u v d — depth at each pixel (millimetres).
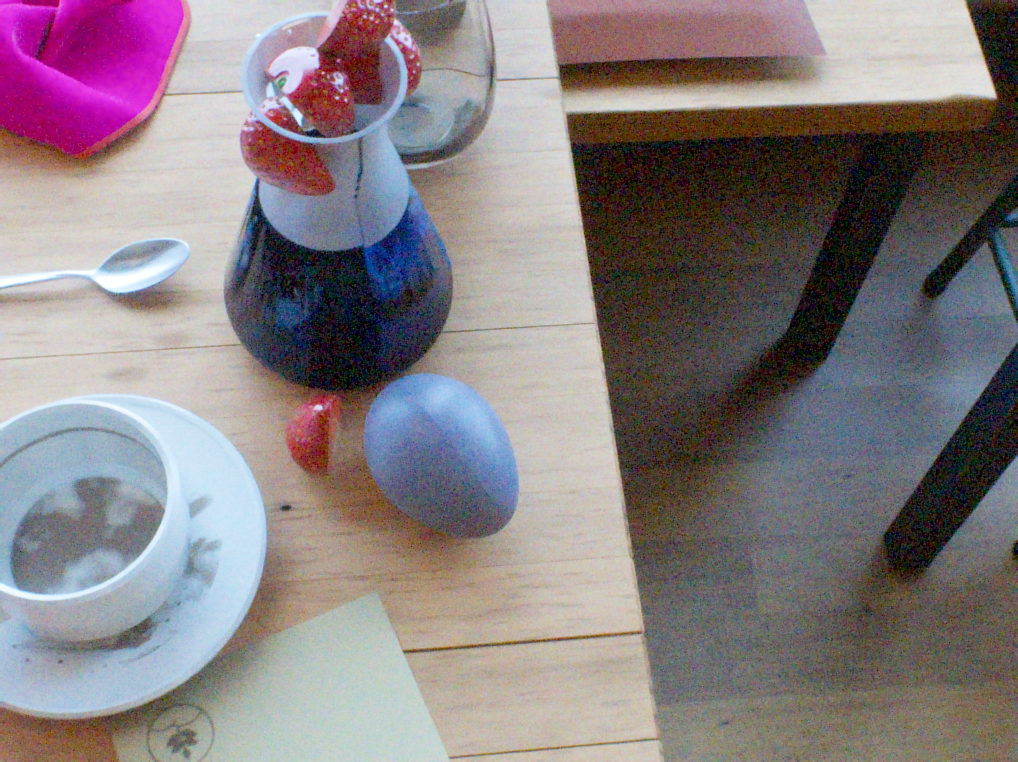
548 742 569
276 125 508
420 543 609
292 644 582
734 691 1345
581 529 617
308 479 622
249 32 752
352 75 537
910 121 1148
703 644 1367
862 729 1333
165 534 536
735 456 1472
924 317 1572
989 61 1712
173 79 733
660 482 1453
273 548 605
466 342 662
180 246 664
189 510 602
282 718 567
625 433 1480
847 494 1457
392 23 514
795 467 1469
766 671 1357
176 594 586
